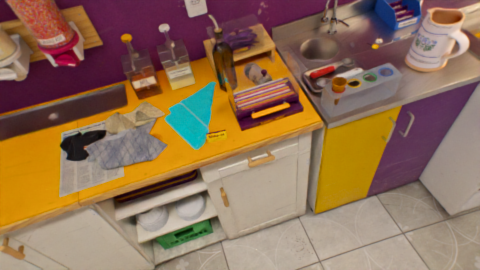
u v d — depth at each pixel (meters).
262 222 1.758
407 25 1.456
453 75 1.262
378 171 1.643
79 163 1.196
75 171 1.177
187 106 1.303
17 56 1.117
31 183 1.169
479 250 1.725
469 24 1.536
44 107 1.397
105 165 1.142
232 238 1.778
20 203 1.125
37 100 1.430
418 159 1.669
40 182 1.167
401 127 1.388
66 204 1.102
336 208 1.926
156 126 1.263
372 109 1.211
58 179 1.165
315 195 1.685
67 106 1.386
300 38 1.513
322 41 1.503
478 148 1.448
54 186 1.149
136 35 1.338
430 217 1.841
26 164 1.224
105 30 1.289
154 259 1.755
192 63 1.469
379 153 1.505
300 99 1.258
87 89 1.456
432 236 1.782
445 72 1.276
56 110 1.379
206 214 1.604
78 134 1.244
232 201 1.490
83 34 1.256
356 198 1.820
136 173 1.140
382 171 1.656
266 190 1.510
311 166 1.584
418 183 1.965
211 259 1.833
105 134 1.260
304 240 1.834
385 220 1.855
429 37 1.199
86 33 1.257
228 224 1.638
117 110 1.342
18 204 1.123
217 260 1.826
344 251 1.778
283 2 1.429
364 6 1.537
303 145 1.311
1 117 1.380
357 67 1.347
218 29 1.129
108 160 1.150
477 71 1.259
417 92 1.234
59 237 1.277
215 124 1.233
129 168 1.156
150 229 1.568
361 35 1.469
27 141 1.293
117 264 1.593
